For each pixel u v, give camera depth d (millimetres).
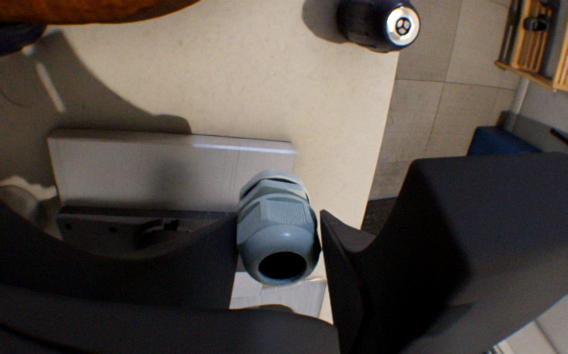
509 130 1522
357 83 226
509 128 1520
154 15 93
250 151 218
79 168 188
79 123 187
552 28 1059
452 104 1372
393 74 228
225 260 114
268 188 130
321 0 181
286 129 236
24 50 142
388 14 144
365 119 248
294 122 234
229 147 213
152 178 210
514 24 1156
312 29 193
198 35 177
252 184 136
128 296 52
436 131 1452
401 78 1223
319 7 184
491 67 1288
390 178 1566
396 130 1386
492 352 1257
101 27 155
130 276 55
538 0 960
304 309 408
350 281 54
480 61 1254
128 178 205
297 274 119
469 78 1301
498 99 1427
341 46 205
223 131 223
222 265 110
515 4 1086
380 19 147
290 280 119
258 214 117
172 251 74
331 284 98
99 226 210
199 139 212
